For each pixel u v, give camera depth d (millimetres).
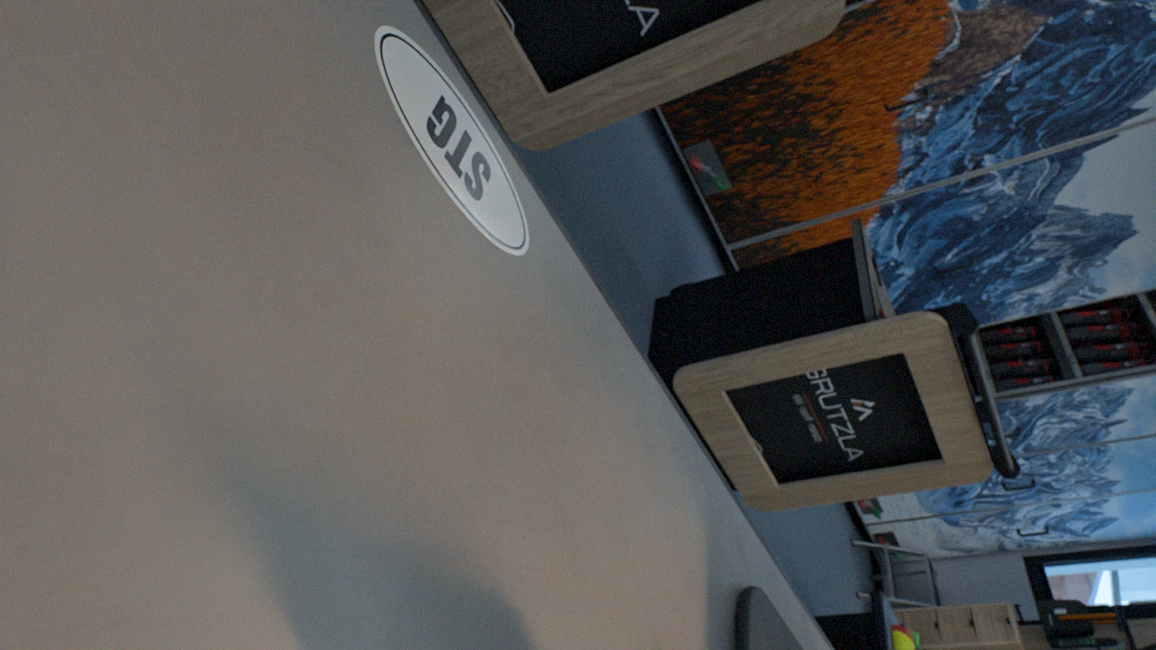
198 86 200
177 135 191
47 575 142
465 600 240
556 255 357
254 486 184
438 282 270
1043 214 3830
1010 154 3649
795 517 4517
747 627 428
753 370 2792
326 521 200
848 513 5898
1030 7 3211
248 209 204
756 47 1971
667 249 3710
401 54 285
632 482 366
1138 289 4033
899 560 5859
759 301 3038
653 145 3935
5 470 140
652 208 3668
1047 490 5187
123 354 164
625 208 3348
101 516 152
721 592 430
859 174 3841
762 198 4022
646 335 3186
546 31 2105
